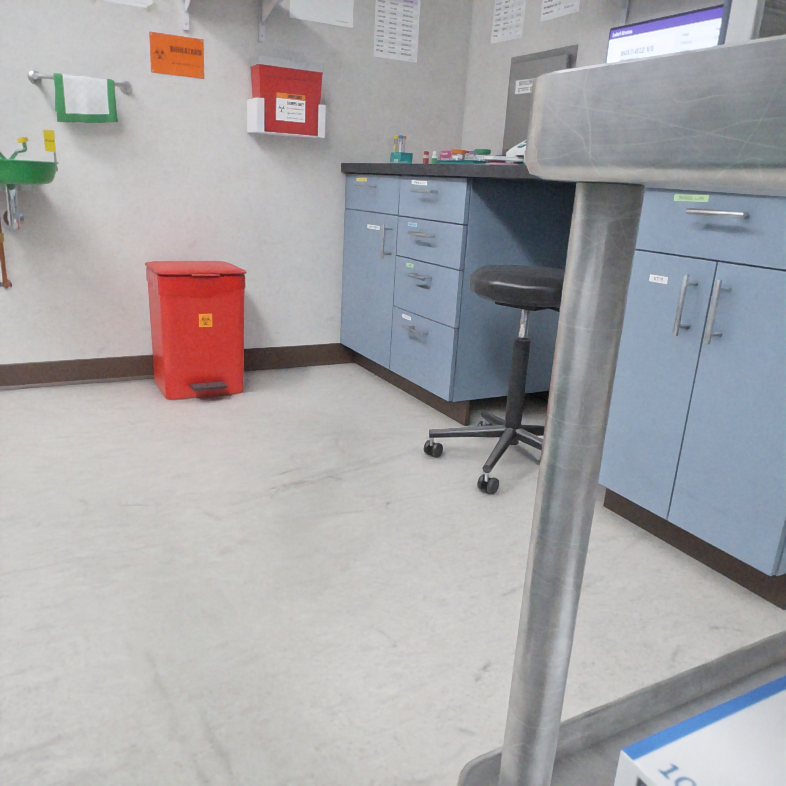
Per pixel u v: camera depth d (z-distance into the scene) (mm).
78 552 1558
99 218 2621
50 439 2183
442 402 2645
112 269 2695
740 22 1482
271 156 2860
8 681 1160
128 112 2564
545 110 238
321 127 2792
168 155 2672
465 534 1741
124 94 2541
